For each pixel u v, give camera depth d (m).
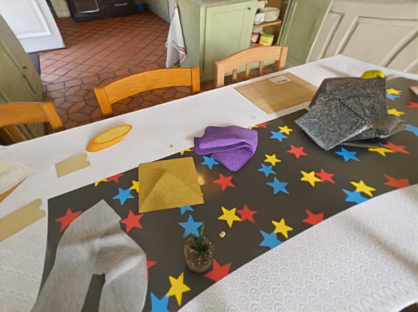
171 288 0.440
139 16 4.410
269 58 1.106
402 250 0.503
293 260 0.472
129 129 0.760
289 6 2.281
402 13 1.675
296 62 2.361
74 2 3.879
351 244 0.499
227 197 0.579
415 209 0.565
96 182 0.624
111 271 0.436
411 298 0.460
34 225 0.541
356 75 1.032
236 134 0.710
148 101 2.195
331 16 2.005
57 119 0.814
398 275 0.476
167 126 0.797
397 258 0.493
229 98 0.921
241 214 0.544
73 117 2.028
